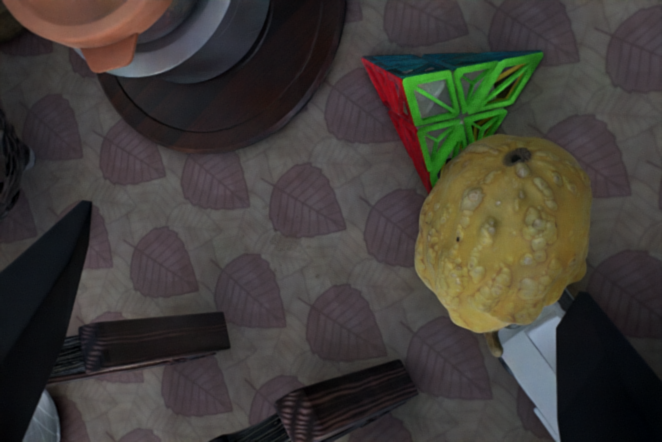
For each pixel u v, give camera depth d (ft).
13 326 0.383
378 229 1.559
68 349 1.323
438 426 1.500
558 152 1.091
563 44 1.466
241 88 1.647
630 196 1.414
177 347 1.421
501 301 1.083
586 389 0.475
